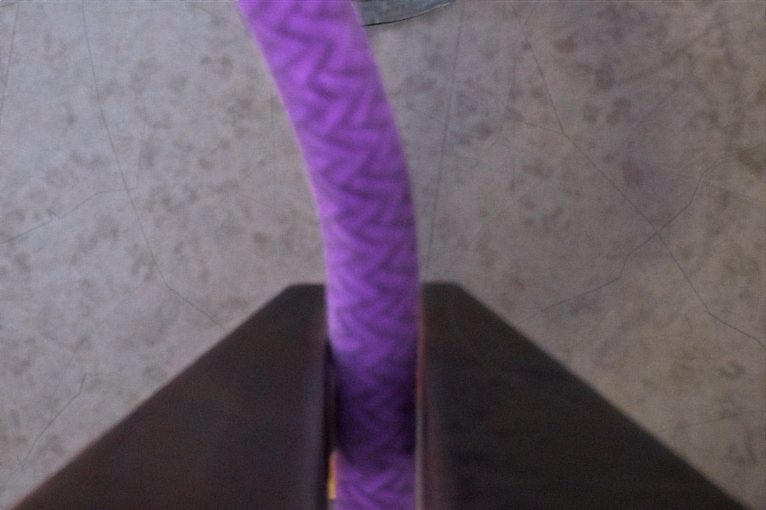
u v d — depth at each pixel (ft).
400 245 0.361
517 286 0.954
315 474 0.322
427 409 0.356
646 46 0.966
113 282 0.950
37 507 0.311
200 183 0.956
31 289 0.949
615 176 0.960
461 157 0.959
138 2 0.964
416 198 0.957
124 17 0.963
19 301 0.948
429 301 0.406
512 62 0.964
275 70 0.325
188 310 0.949
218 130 0.958
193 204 0.955
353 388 0.389
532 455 0.329
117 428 0.342
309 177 0.351
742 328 0.954
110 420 0.944
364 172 0.343
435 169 0.958
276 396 0.356
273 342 0.383
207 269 0.952
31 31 0.961
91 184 0.955
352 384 0.388
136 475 0.322
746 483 0.946
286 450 0.332
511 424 0.342
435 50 0.964
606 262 0.955
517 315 0.952
